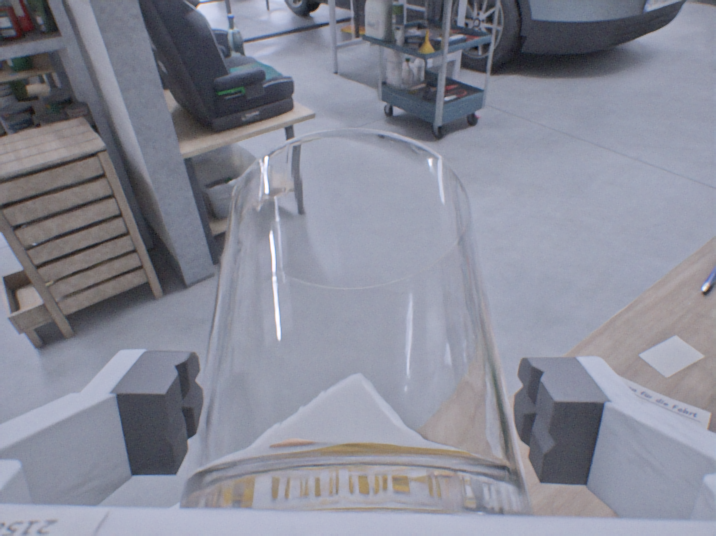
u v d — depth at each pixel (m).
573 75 3.609
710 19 4.681
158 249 2.106
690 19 4.710
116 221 1.604
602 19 3.149
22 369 1.609
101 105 1.819
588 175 2.452
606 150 2.656
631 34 3.330
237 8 5.963
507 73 3.703
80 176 1.466
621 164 2.527
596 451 0.081
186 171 1.725
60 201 1.468
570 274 1.869
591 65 3.769
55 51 2.142
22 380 1.573
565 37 3.238
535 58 3.961
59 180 1.437
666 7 3.378
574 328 1.652
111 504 1.246
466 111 2.825
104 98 1.693
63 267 1.576
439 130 2.799
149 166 1.560
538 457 0.086
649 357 0.604
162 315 1.783
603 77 3.550
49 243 1.511
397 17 2.501
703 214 2.146
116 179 1.531
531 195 2.326
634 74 3.573
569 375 0.086
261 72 1.727
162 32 1.522
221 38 2.155
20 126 1.706
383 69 3.897
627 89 3.346
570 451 0.082
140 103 1.447
